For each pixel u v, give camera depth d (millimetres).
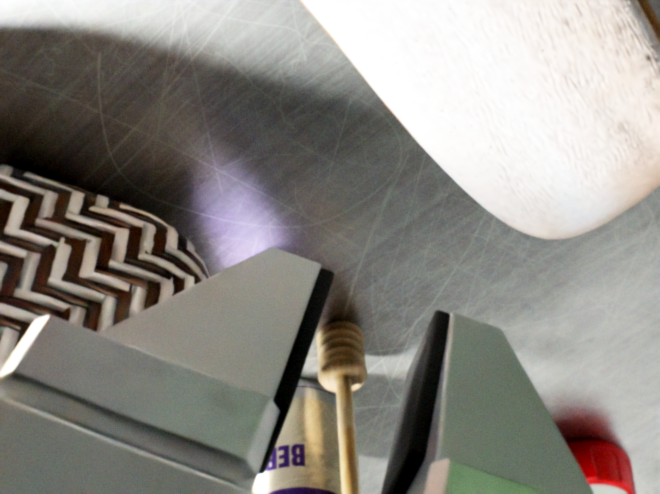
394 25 313
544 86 327
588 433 503
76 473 81
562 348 467
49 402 94
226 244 425
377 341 460
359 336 448
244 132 394
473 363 124
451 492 98
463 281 441
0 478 78
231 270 125
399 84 328
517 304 450
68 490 79
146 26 366
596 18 318
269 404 101
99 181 405
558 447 114
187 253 373
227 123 391
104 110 386
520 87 327
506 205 360
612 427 501
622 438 506
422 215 420
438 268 436
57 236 344
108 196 409
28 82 377
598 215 370
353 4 309
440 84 326
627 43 325
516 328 458
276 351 114
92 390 95
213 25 367
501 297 447
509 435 113
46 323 100
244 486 95
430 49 318
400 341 460
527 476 107
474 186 355
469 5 309
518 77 325
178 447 94
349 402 421
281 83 382
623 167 354
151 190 408
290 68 378
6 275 319
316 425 442
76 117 387
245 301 120
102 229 357
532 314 454
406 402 129
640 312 455
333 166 404
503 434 113
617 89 333
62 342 99
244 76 380
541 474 108
